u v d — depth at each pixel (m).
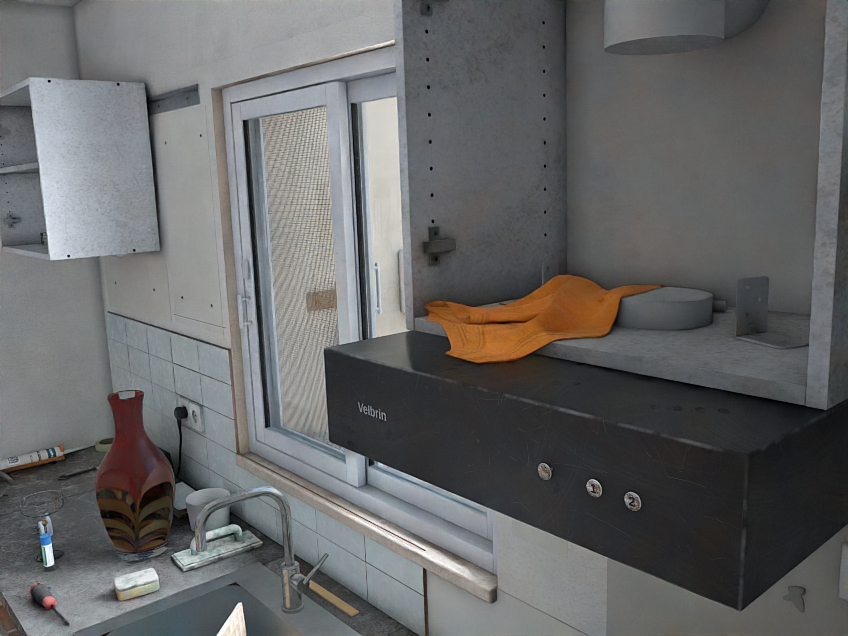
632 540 0.573
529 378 0.702
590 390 0.655
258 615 1.756
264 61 1.748
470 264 0.985
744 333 0.756
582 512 0.607
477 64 0.954
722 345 0.726
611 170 1.033
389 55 1.456
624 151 1.013
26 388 2.729
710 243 0.938
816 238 0.558
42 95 2.064
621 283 1.046
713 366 0.649
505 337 0.796
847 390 0.594
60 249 2.140
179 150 2.163
